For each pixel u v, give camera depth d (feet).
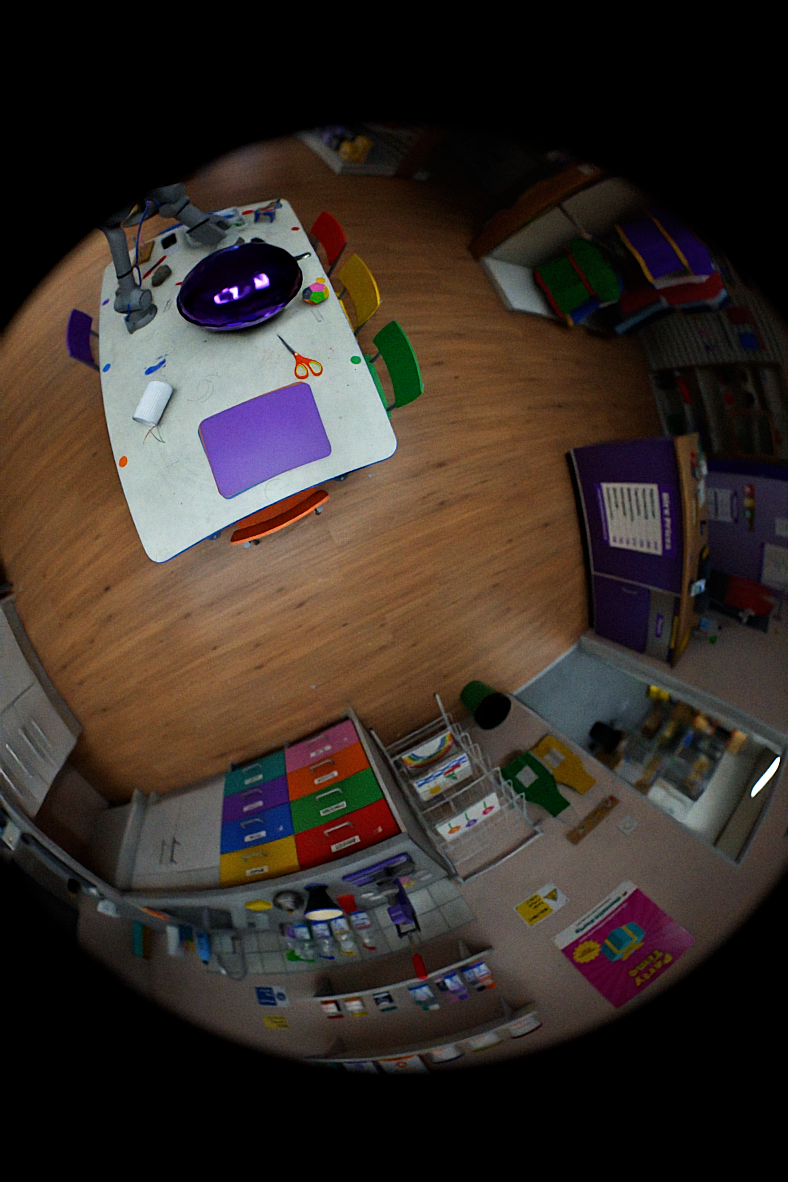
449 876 3.170
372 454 2.478
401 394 2.727
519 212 1.796
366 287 2.028
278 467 2.203
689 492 3.356
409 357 2.391
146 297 0.912
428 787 4.280
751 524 4.058
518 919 2.169
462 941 2.074
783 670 2.362
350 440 2.377
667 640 4.807
